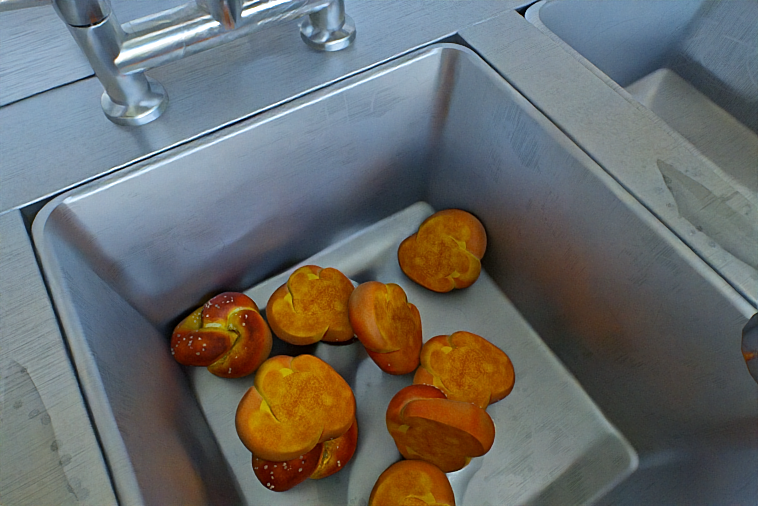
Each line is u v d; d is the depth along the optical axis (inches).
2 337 11.24
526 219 18.26
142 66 13.66
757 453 12.66
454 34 17.39
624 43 24.14
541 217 17.40
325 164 18.33
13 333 11.29
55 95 15.21
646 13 23.02
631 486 17.27
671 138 14.95
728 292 12.35
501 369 19.10
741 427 13.85
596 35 22.03
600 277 16.16
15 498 9.57
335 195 20.34
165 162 14.13
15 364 10.92
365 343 18.62
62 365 10.95
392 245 23.81
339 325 19.95
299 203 19.35
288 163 17.11
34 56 14.29
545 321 20.56
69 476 9.81
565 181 15.44
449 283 21.20
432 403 16.22
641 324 15.52
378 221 24.28
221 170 15.57
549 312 19.95
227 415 19.57
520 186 17.61
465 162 20.10
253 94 15.45
